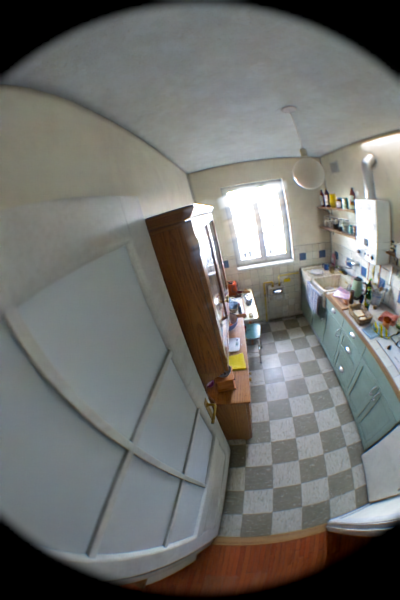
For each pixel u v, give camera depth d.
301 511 0.575
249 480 1.031
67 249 0.256
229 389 1.144
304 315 2.754
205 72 0.329
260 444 1.340
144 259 0.517
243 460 1.235
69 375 0.240
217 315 0.822
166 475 0.405
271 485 0.923
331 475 0.766
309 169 0.742
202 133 0.991
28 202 0.256
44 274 0.209
